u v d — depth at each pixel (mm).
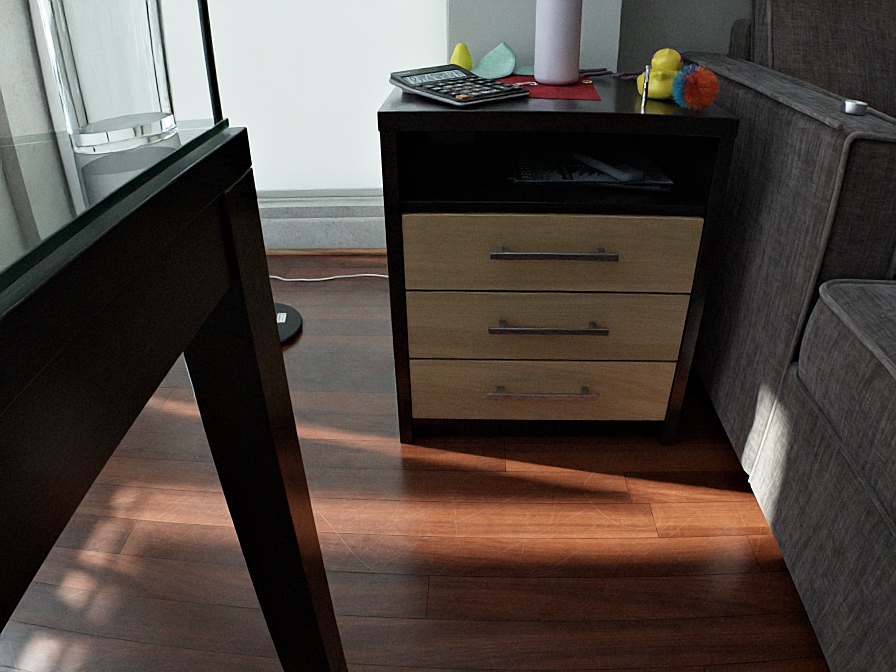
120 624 900
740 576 969
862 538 717
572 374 1175
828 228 819
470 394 1209
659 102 1000
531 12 1265
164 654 860
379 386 1449
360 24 1799
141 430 1314
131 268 240
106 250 221
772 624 886
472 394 1209
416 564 1017
